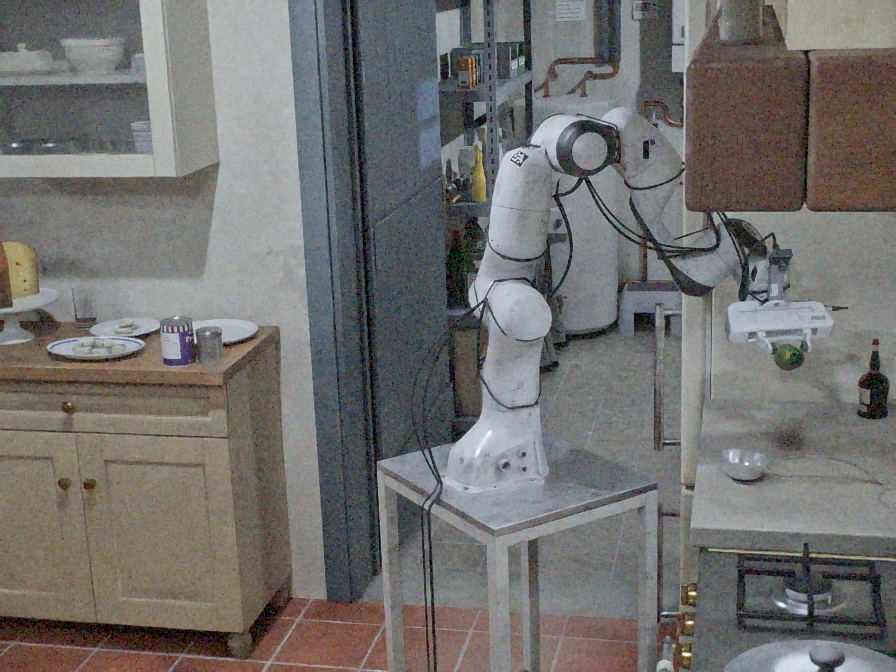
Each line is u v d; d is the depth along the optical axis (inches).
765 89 44.65
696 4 109.11
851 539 89.04
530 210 99.24
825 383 115.04
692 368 117.12
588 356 255.20
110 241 155.24
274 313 153.30
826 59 44.09
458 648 149.10
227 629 146.73
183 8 139.33
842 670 60.37
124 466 144.34
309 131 146.12
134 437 142.87
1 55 139.59
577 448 110.50
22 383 143.99
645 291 266.11
